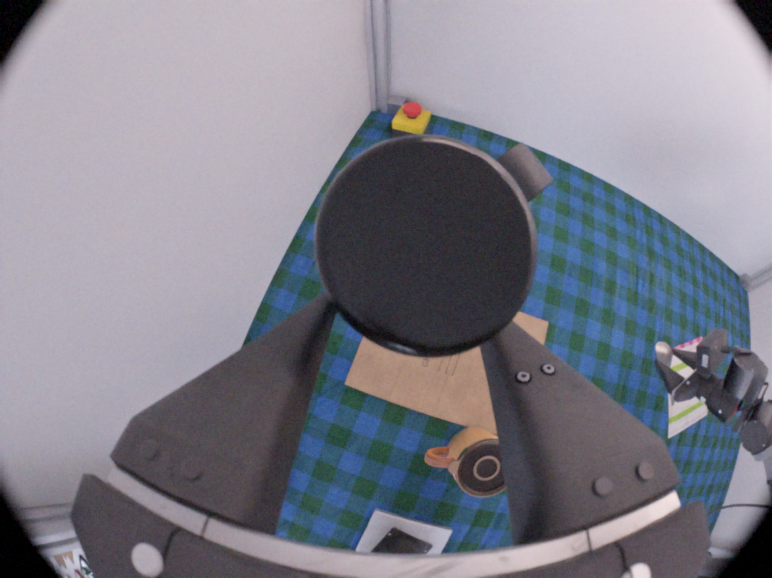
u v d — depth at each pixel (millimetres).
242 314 457
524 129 594
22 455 67
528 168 85
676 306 483
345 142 612
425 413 437
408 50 511
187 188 262
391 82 611
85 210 146
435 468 409
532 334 476
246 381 59
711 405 217
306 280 520
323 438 428
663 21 190
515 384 61
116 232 187
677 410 397
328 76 429
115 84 123
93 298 174
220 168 300
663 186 498
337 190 54
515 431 53
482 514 374
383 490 397
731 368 189
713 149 317
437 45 478
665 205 539
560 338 475
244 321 469
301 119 419
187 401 50
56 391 129
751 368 153
